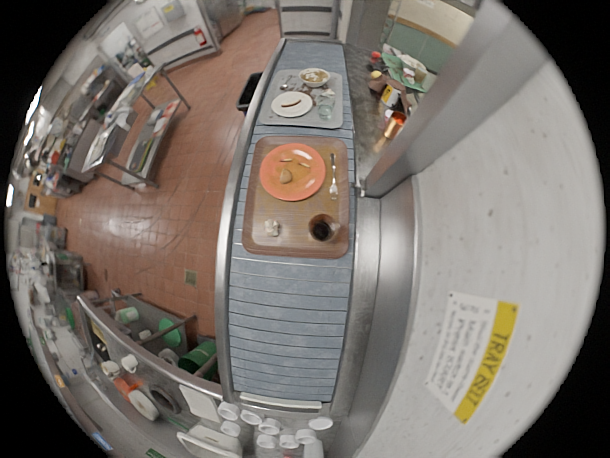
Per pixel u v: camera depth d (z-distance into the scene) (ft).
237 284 1.789
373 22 1.629
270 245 1.838
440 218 0.896
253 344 1.683
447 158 0.791
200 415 1.384
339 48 2.451
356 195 1.903
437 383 0.527
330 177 1.942
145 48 3.368
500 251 0.418
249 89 3.556
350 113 2.102
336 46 2.469
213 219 4.919
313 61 2.335
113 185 5.286
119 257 4.741
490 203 0.488
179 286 4.615
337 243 1.833
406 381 0.818
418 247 1.078
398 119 1.795
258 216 1.885
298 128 2.060
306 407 1.412
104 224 4.985
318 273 1.802
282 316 1.736
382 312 1.445
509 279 0.341
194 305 4.530
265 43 6.572
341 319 1.724
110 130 2.348
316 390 1.574
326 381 1.596
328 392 1.564
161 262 4.733
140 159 4.313
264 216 1.884
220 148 5.285
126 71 5.337
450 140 0.676
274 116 2.089
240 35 7.078
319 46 2.461
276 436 1.429
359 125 2.049
